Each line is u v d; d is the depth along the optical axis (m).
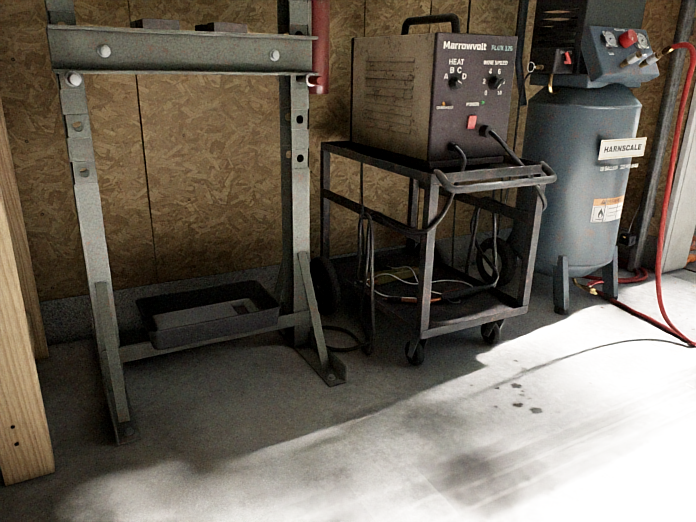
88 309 1.641
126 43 1.169
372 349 1.547
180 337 1.371
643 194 2.203
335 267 1.906
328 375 1.483
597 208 1.799
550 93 1.759
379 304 1.578
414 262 1.969
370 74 1.562
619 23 1.726
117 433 1.237
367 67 1.568
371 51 1.541
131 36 1.169
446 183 1.254
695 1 1.980
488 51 1.362
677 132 1.630
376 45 1.514
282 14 1.386
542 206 1.484
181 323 1.464
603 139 1.723
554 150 1.782
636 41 1.712
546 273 1.958
